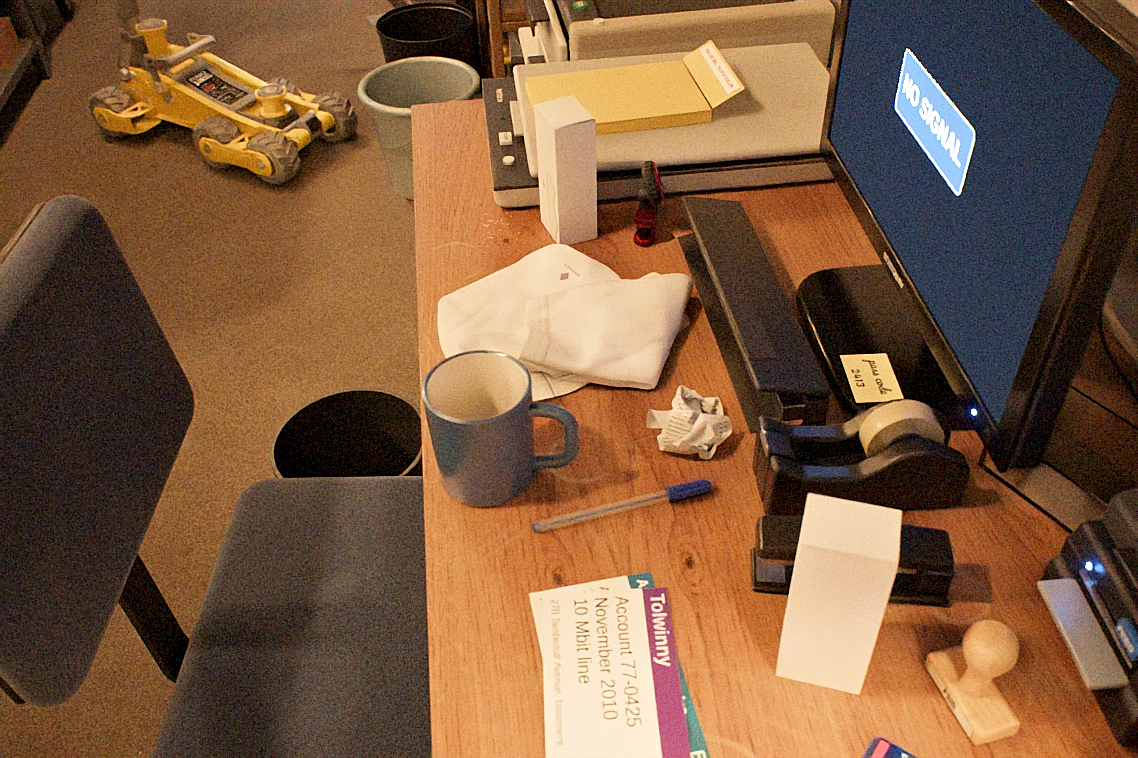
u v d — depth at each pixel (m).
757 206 1.098
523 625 0.711
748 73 1.224
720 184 1.109
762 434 0.760
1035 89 0.616
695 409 0.850
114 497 0.913
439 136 1.236
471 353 0.784
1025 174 0.636
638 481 0.808
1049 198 0.611
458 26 2.712
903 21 0.802
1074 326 0.615
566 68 1.250
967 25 0.696
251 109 2.686
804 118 1.137
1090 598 0.663
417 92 2.541
